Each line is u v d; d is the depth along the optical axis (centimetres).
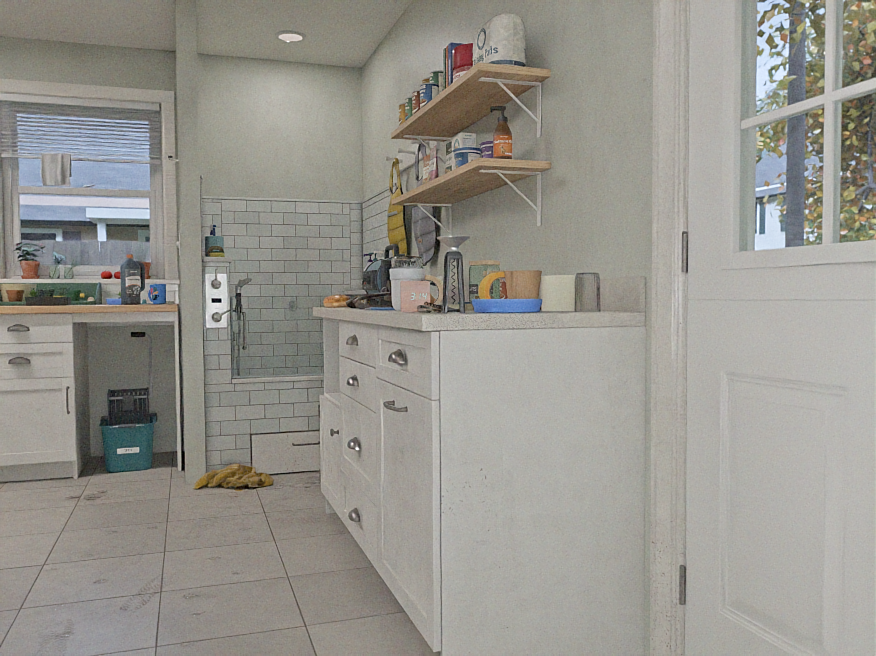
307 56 471.1
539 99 247.3
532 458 185.2
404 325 188.7
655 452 187.7
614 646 194.5
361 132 497.0
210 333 390.9
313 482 386.8
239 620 221.8
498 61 239.2
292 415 405.5
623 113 201.6
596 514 191.3
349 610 228.2
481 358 180.0
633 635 196.1
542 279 203.5
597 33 213.3
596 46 214.0
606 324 189.8
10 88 431.7
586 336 188.5
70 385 393.5
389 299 257.2
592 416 189.9
